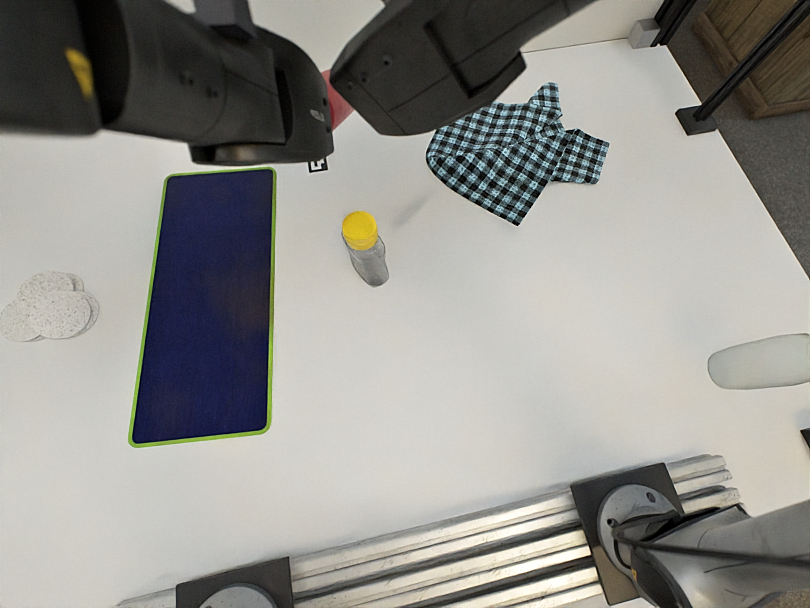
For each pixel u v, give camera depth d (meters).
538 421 0.493
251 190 0.602
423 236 0.583
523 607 0.400
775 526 0.228
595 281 0.562
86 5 0.126
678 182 0.625
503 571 0.411
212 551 0.439
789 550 0.217
